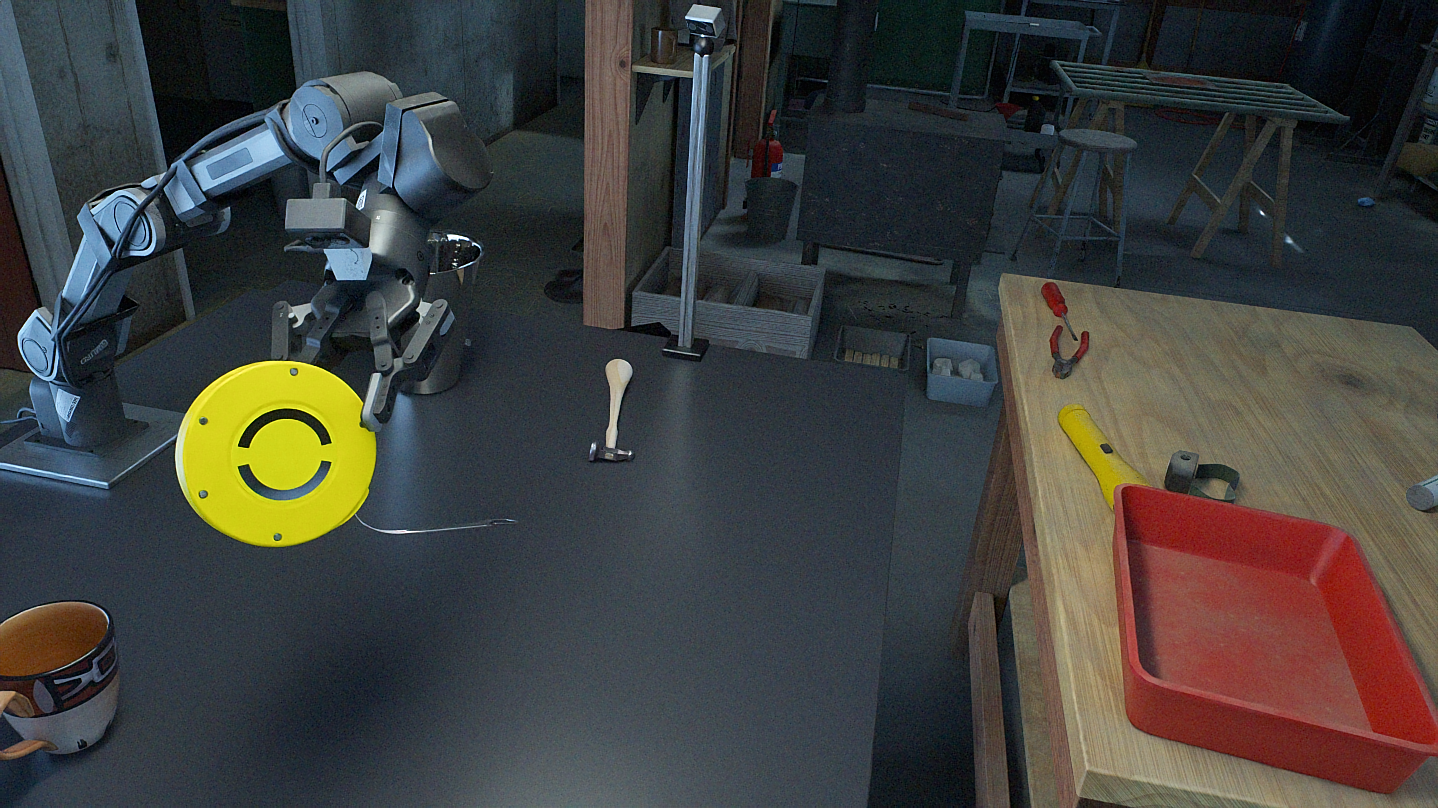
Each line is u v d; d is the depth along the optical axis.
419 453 1.207
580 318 3.706
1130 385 1.530
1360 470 1.347
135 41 3.010
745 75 5.702
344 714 0.840
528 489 1.156
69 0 2.769
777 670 0.924
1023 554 2.591
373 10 4.327
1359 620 0.997
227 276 3.809
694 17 1.279
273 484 0.669
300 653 0.899
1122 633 0.980
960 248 3.833
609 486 1.174
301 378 0.678
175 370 1.345
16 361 3.023
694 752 0.832
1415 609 1.082
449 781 0.788
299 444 0.679
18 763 0.773
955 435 3.126
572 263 4.199
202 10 5.867
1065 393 1.489
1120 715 0.908
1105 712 0.910
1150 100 4.493
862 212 3.840
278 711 0.838
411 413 1.291
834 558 1.083
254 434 0.659
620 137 3.020
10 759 0.713
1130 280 4.527
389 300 0.746
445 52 5.056
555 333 1.538
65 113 2.813
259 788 0.769
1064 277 4.497
